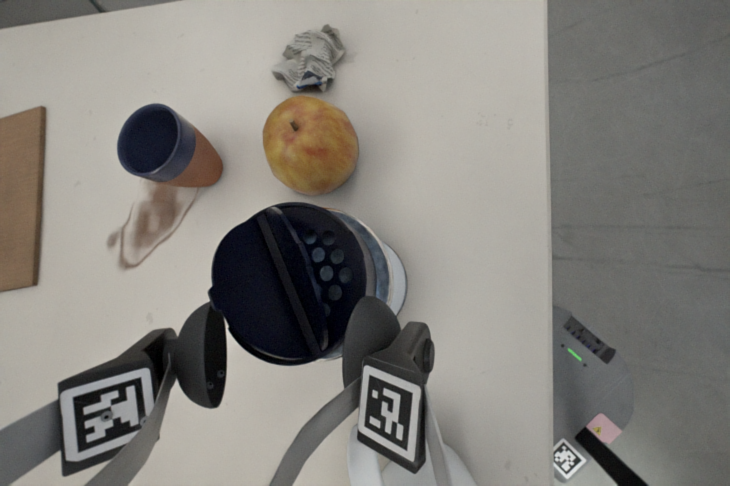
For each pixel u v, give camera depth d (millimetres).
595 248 870
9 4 1624
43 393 304
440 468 57
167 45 332
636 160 878
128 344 290
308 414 244
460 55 257
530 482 205
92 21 363
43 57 373
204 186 285
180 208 299
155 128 257
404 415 75
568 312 732
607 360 701
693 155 850
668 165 859
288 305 123
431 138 253
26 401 307
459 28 261
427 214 245
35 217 333
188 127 238
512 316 221
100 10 751
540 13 247
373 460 125
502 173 237
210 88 311
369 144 264
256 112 295
